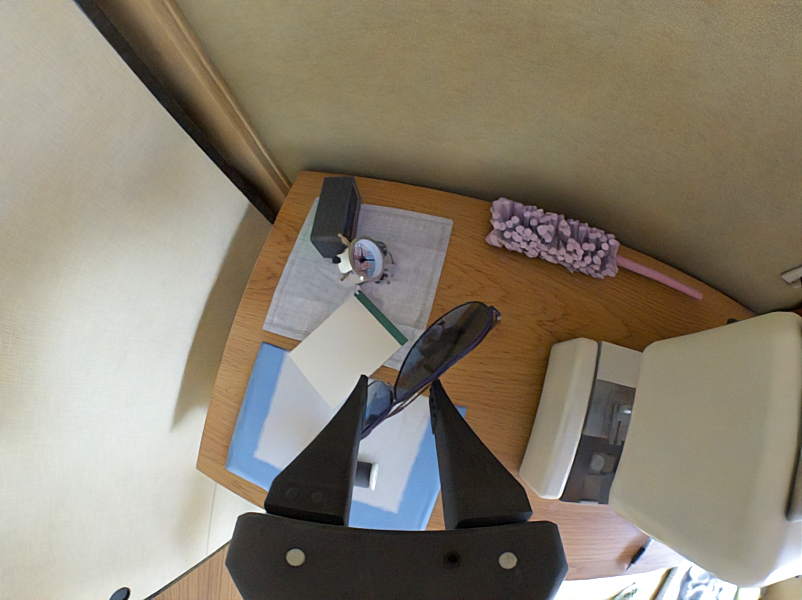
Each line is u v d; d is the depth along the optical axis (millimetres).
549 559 57
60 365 169
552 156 267
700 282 303
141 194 240
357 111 293
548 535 66
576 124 212
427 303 345
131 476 269
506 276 343
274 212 587
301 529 68
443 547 65
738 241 198
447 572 57
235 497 580
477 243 358
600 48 125
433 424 148
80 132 133
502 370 316
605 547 231
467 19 150
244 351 355
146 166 232
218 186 362
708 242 242
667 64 100
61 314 168
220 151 382
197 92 248
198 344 408
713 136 123
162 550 305
